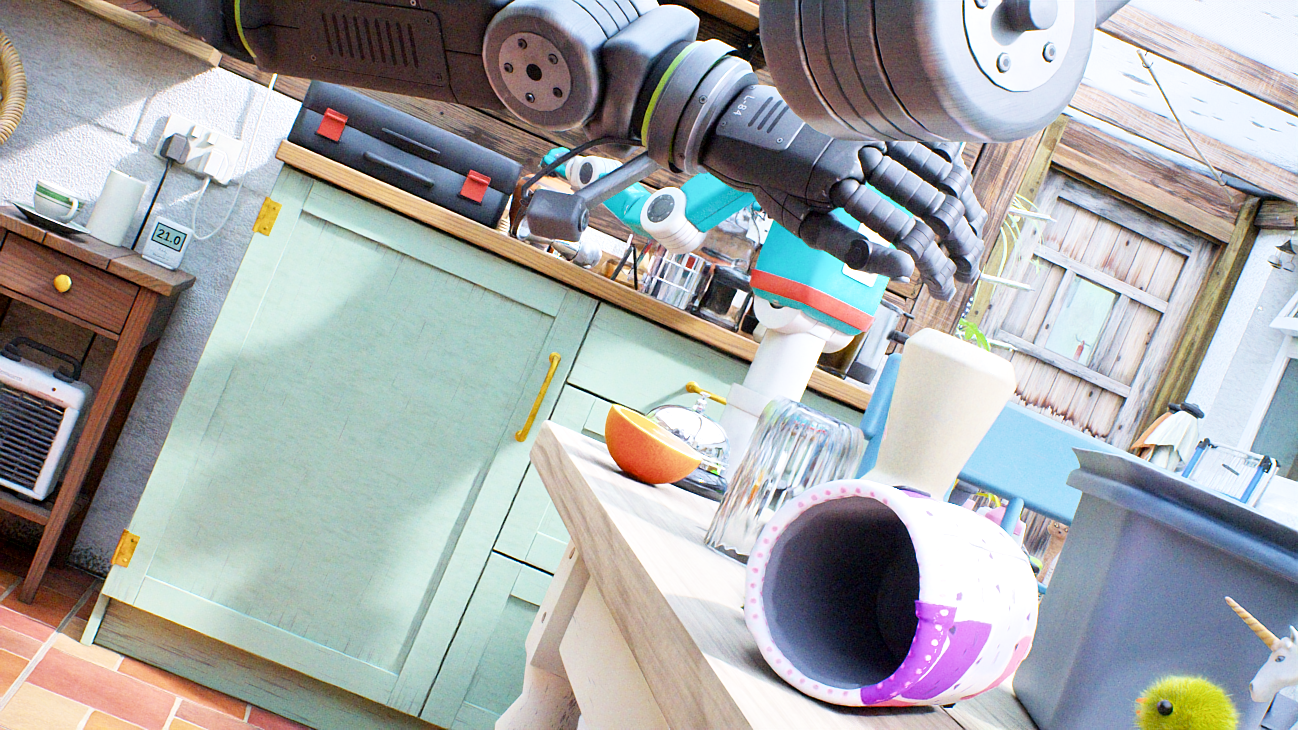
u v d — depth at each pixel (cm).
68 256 313.8
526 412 312.5
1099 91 634.1
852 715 75.1
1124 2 71.2
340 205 305.9
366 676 312.9
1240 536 85.8
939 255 84.2
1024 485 172.9
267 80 350.9
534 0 88.8
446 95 95.2
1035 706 94.4
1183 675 87.6
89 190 348.6
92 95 347.0
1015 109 65.6
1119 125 636.0
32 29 344.7
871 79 65.7
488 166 311.0
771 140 86.1
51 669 289.0
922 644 72.8
